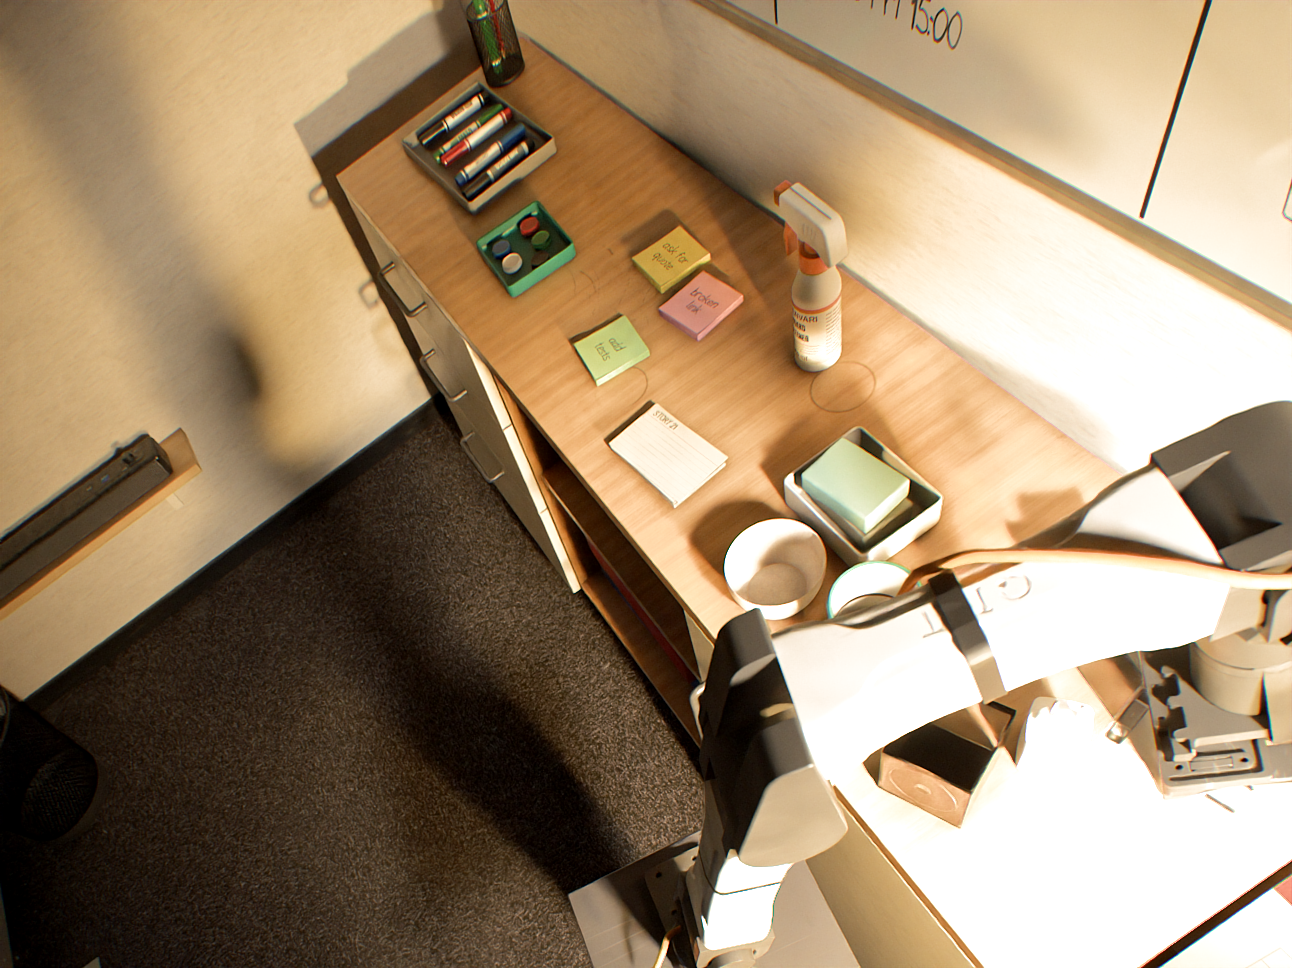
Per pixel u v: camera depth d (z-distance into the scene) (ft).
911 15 2.477
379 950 5.765
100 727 7.481
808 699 1.374
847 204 3.267
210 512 7.258
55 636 7.361
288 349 6.616
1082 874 2.321
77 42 4.830
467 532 7.020
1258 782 1.600
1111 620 1.240
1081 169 2.269
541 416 3.664
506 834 5.808
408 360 7.169
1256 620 1.263
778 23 2.985
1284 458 1.163
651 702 5.857
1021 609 1.268
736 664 1.452
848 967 2.618
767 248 3.634
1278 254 1.952
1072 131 2.233
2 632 7.098
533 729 6.071
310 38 5.333
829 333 3.145
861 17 2.644
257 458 7.123
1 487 6.297
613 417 3.529
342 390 7.069
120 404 6.297
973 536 2.814
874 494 2.798
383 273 4.851
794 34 2.945
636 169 4.122
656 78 3.979
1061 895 2.317
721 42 3.403
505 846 5.775
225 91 5.311
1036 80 2.243
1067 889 2.318
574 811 5.716
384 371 7.133
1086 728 2.313
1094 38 2.050
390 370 7.153
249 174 5.681
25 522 6.560
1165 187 2.097
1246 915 3.137
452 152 4.563
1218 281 2.092
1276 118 1.807
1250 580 1.134
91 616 7.396
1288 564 1.147
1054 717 2.293
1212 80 1.875
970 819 2.468
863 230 3.268
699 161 4.047
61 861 7.000
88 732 7.504
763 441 3.238
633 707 5.886
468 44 5.774
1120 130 2.118
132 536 7.065
